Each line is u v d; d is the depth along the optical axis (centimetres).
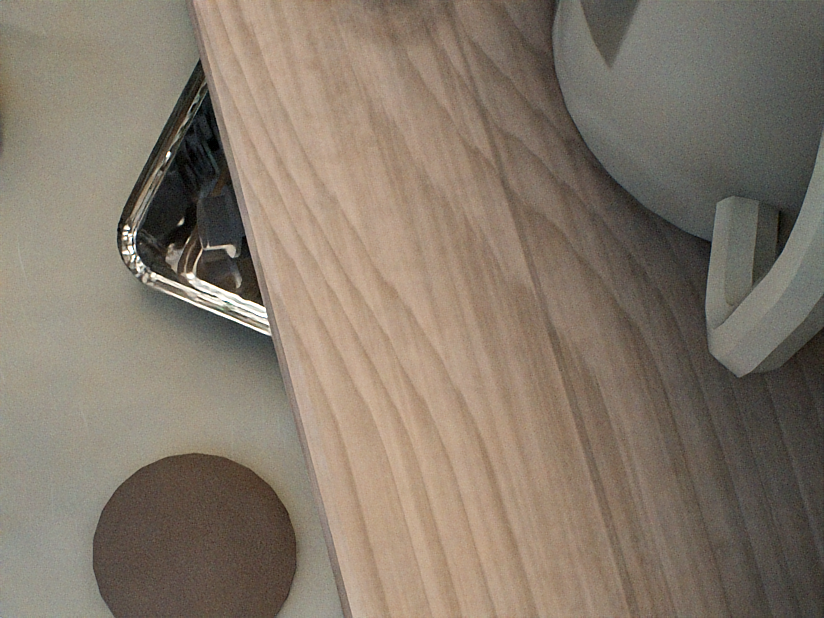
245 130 27.1
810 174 22.9
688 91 22.6
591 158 27.2
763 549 25.2
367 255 26.5
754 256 23.6
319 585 70.1
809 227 18.7
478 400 25.8
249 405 72.4
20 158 75.7
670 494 25.5
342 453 25.5
